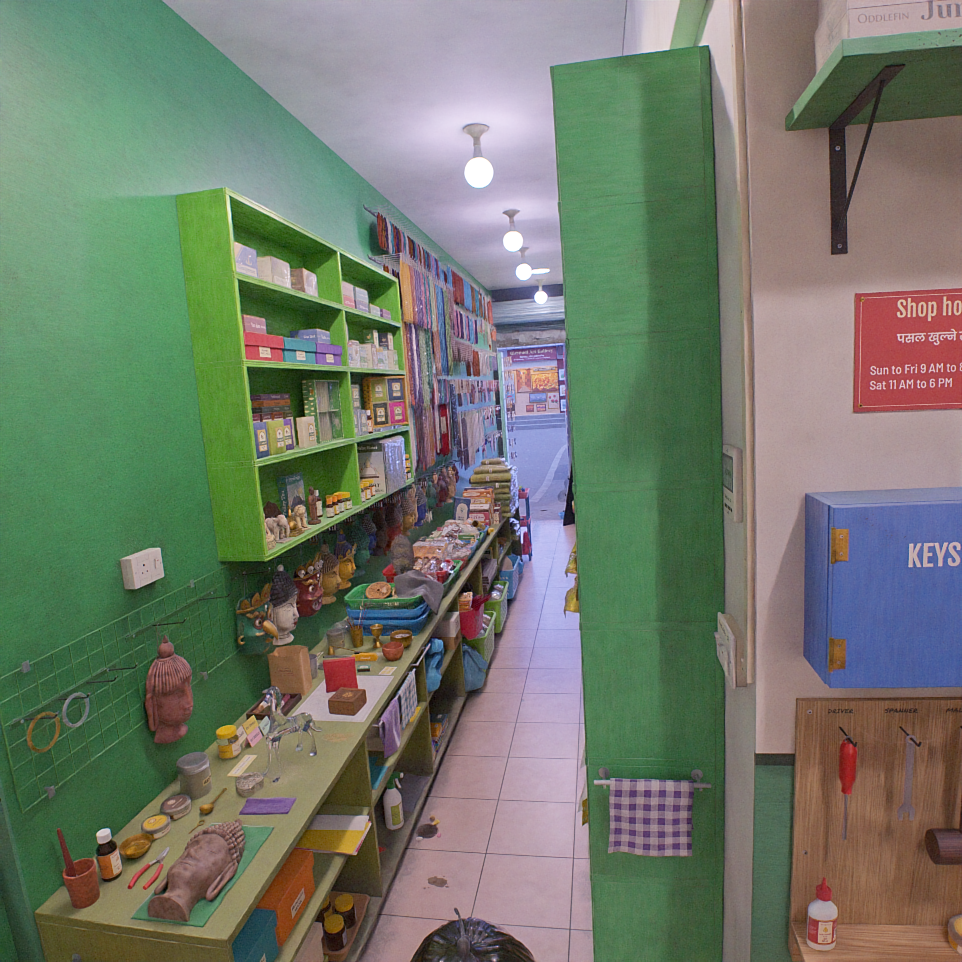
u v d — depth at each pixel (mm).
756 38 873
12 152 1413
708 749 1295
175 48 2021
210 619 2090
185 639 1980
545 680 3942
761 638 997
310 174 3041
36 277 1478
